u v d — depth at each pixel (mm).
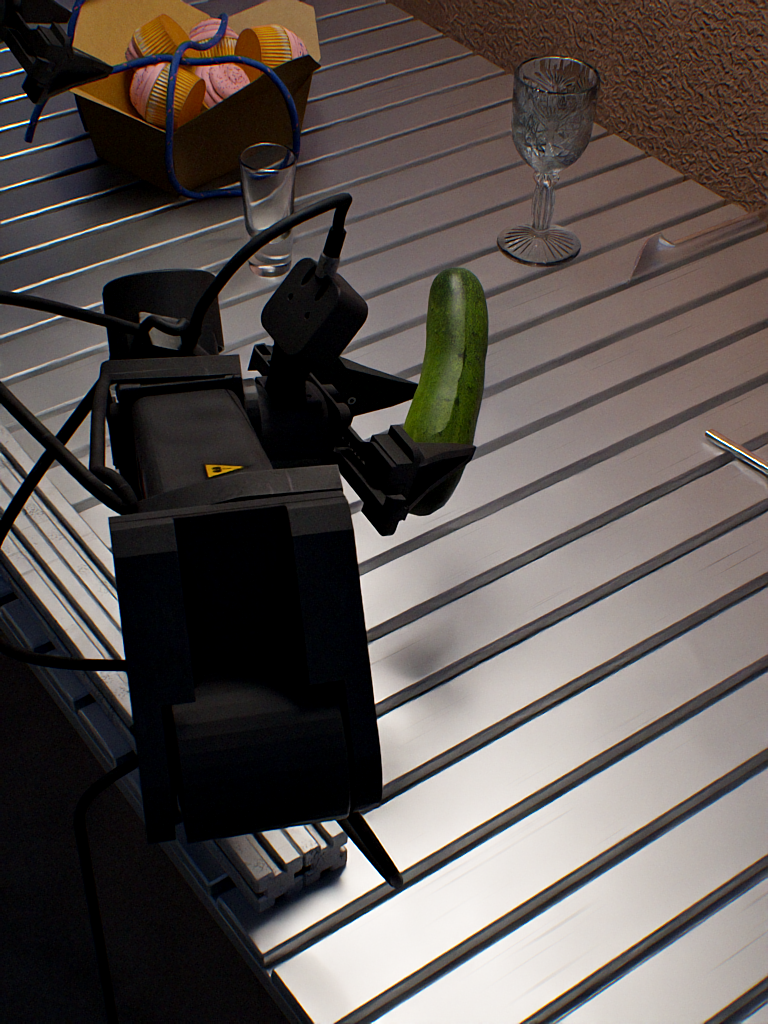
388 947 803
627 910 825
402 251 1332
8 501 1019
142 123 1355
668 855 854
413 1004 778
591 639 980
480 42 2067
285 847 813
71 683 938
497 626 986
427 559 1033
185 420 668
